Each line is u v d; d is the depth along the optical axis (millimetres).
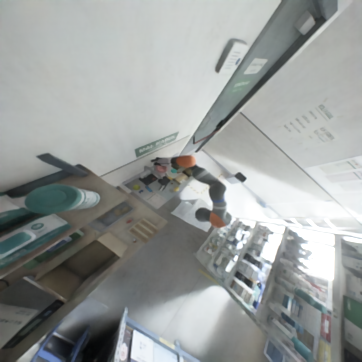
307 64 951
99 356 1027
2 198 300
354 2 690
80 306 1179
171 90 397
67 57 186
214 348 1483
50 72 189
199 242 1887
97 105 284
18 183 338
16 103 196
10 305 555
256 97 1312
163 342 1236
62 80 206
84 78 223
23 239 306
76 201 302
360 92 910
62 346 1047
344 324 573
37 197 270
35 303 585
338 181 1486
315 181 1673
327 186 1617
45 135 269
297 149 1484
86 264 738
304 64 959
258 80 1045
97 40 191
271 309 802
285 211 2604
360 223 1777
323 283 1831
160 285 1495
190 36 279
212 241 1859
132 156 661
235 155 2169
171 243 1720
